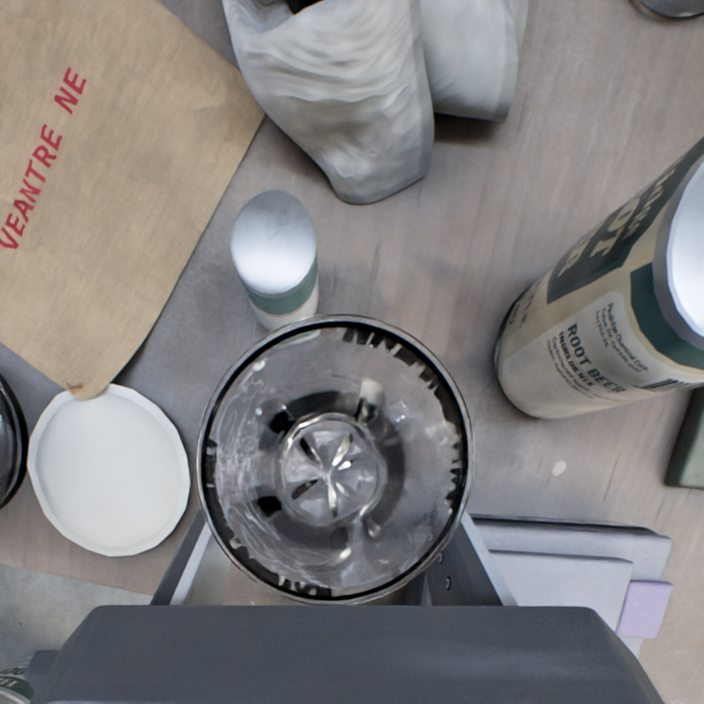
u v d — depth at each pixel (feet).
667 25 0.634
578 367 0.537
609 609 0.686
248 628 0.260
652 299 0.414
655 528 0.826
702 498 0.806
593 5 0.634
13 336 0.810
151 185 0.732
